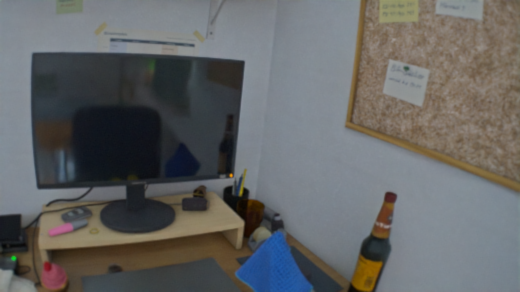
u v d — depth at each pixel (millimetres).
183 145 762
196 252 810
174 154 756
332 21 812
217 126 793
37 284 546
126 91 664
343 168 800
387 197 596
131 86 667
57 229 624
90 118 637
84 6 732
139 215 766
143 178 731
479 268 471
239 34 985
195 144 776
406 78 617
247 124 1081
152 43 858
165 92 709
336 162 821
